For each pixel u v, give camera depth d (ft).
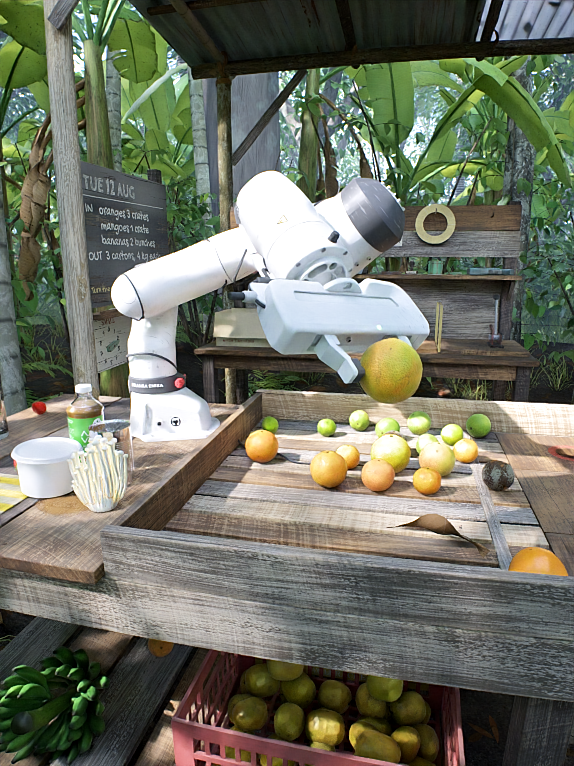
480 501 3.061
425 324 1.872
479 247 8.605
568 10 7.569
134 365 3.882
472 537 2.660
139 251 6.807
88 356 5.527
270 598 2.135
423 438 3.709
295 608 2.124
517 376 7.395
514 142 13.194
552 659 1.917
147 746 3.256
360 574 2.014
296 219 1.867
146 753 3.205
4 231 6.257
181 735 2.660
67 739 3.060
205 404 4.106
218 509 2.995
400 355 1.539
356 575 2.019
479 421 4.045
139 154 16.206
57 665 3.459
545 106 39.119
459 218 8.568
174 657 4.049
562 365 14.243
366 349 1.642
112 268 6.194
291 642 2.166
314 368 8.088
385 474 3.123
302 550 2.100
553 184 13.078
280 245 1.844
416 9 7.797
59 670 3.264
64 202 5.110
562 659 1.908
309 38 8.808
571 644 1.886
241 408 4.156
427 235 8.601
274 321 1.563
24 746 3.002
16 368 6.584
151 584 2.260
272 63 8.915
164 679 3.823
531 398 12.717
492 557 2.474
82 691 3.226
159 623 2.304
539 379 13.468
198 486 3.239
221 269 3.654
